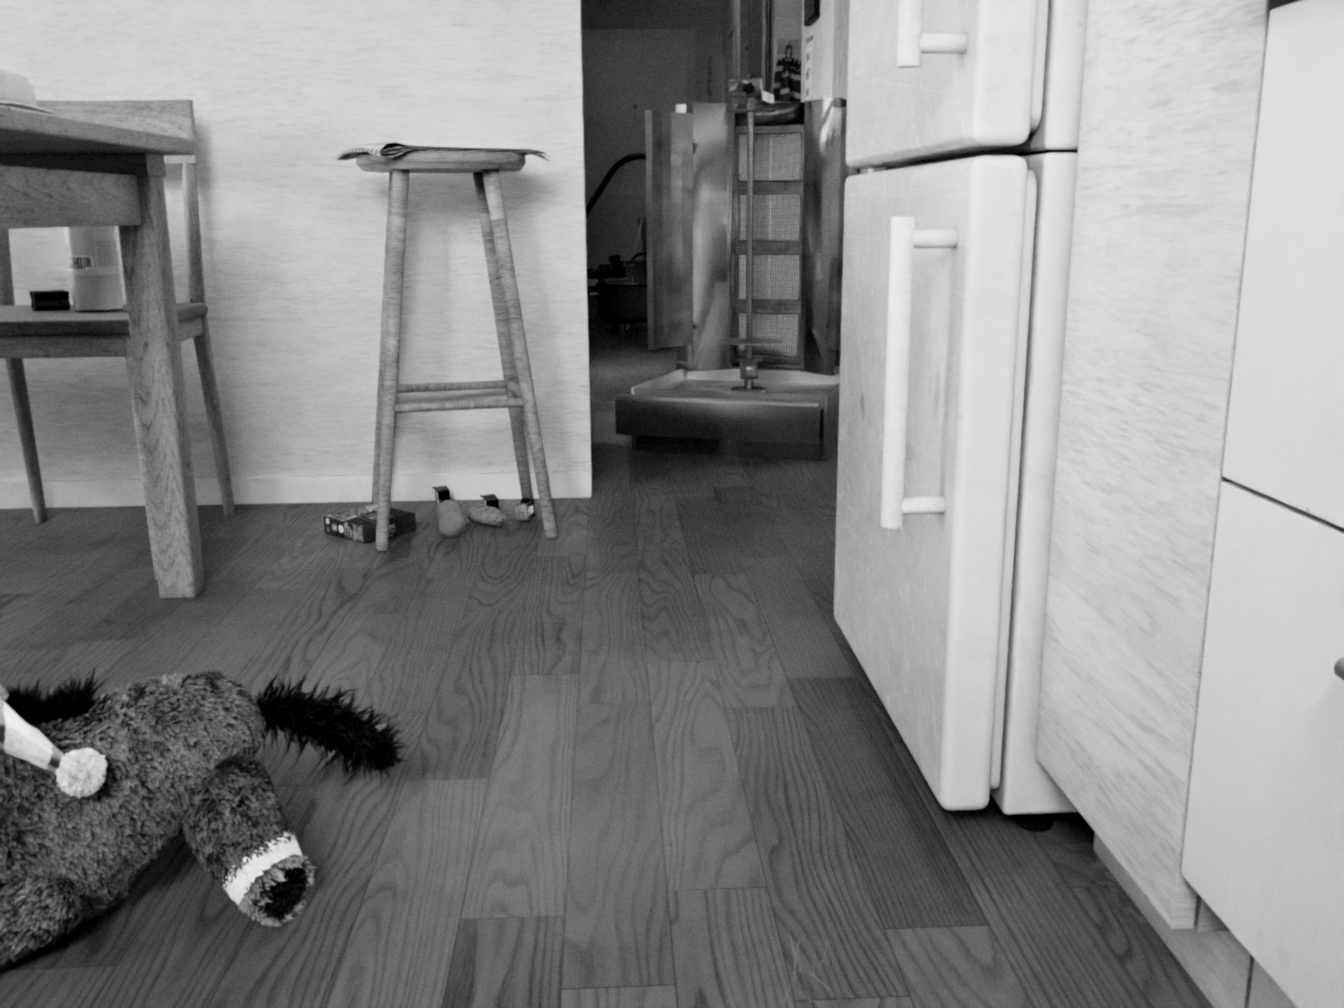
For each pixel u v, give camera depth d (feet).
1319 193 2.294
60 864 3.410
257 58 8.173
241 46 8.150
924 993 3.267
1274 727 2.487
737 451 10.417
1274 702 2.485
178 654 5.831
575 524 8.209
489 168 7.350
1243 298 2.575
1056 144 3.477
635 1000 3.247
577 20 8.224
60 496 8.766
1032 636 3.833
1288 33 2.387
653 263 10.999
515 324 7.606
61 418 8.673
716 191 11.321
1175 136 2.868
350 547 7.682
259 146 8.307
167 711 3.586
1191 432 2.817
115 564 7.345
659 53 33.098
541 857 3.971
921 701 4.188
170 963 3.422
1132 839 3.184
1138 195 3.073
